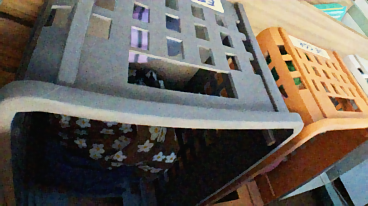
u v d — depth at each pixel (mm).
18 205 160
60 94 102
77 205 323
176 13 249
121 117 126
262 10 401
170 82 408
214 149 331
